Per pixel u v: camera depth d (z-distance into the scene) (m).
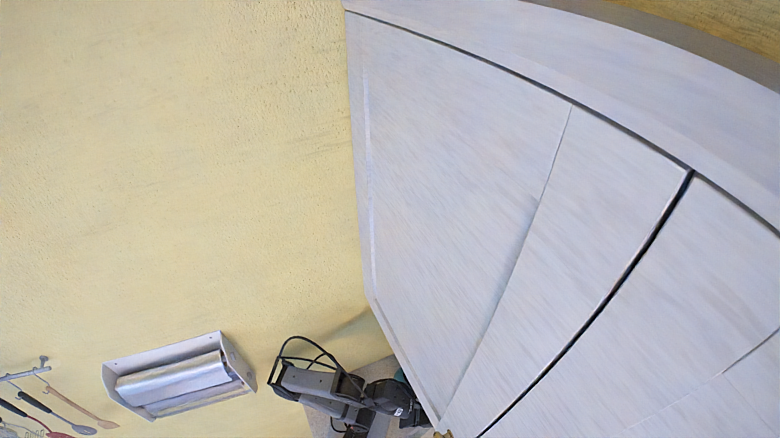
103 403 0.701
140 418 0.817
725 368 0.101
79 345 0.556
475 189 0.282
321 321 0.881
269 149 0.522
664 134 0.114
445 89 0.268
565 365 0.211
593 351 0.183
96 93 0.346
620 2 0.349
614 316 0.163
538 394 0.249
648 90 0.107
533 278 0.227
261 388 0.982
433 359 0.512
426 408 0.616
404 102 0.363
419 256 0.449
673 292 0.126
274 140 0.516
